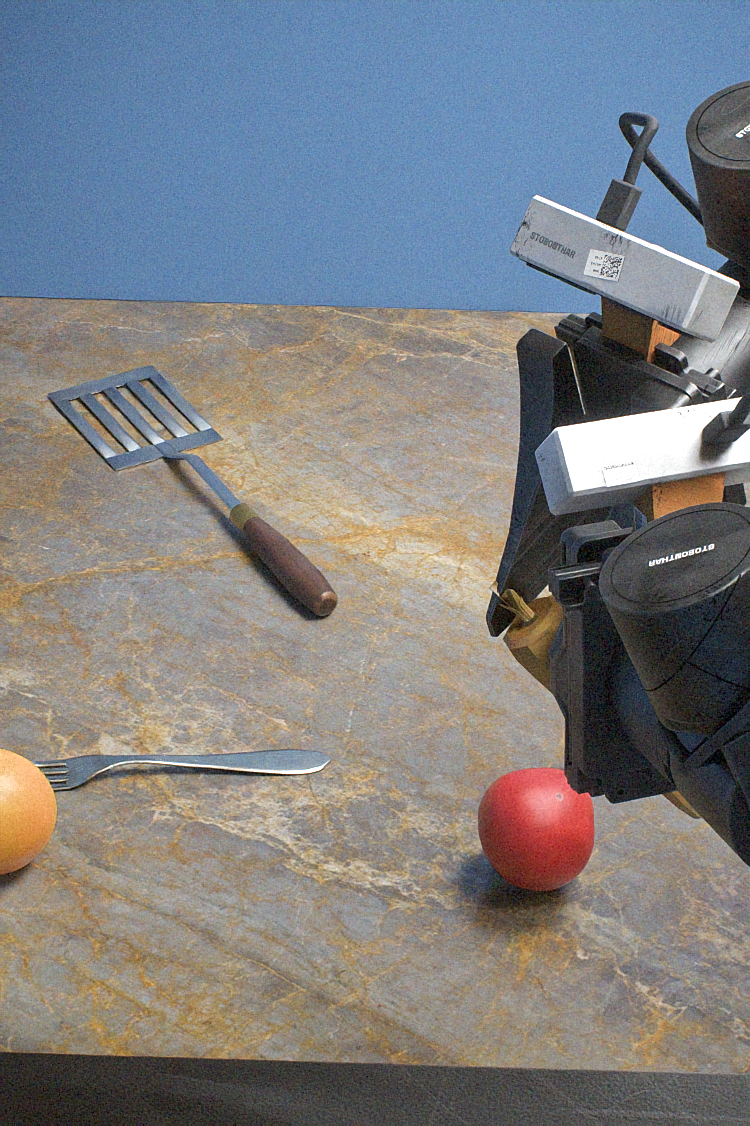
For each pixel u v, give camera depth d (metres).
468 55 1.828
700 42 1.820
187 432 1.796
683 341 1.127
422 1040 1.357
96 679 1.585
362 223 1.899
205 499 1.737
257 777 1.518
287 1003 1.376
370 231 1.903
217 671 1.594
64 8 1.814
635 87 1.839
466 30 1.818
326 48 1.827
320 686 1.585
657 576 0.894
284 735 1.548
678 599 0.878
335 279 1.924
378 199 1.889
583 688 1.001
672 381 1.080
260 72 1.837
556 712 1.571
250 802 1.500
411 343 1.899
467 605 1.652
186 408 1.819
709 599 0.873
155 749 1.535
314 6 1.810
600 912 1.435
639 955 1.410
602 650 0.997
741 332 1.129
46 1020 1.362
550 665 1.112
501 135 1.860
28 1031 1.356
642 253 1.061
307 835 1.479
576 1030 1.365
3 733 1.543
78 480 1.751
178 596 1.653
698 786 0.934
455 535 1.712
